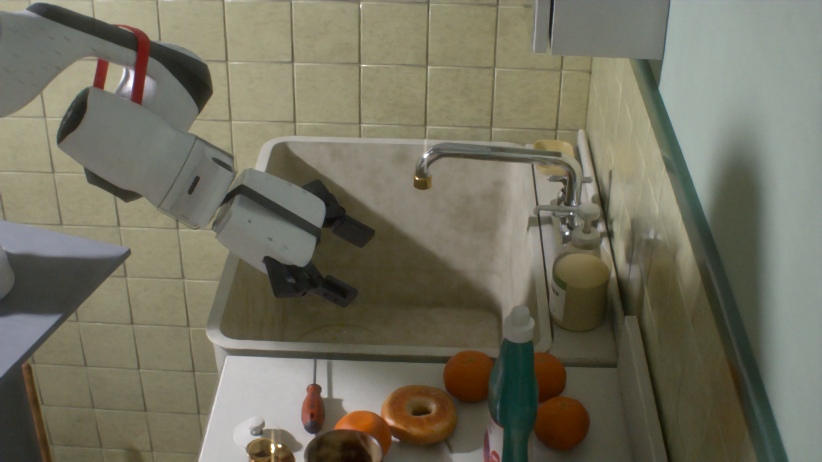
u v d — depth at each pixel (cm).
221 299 152.7
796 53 80.5
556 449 128.4
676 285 116.9
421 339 199.5
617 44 130.1
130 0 184.6
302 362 141.4
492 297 205.7
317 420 128.9
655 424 120.1
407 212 198.5
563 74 189.1
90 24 114.5
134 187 118.6
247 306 166.8
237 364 140.8
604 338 146.5
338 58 189.0
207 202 114.2
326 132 196.2
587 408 134.6
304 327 201.9
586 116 193.0
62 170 201.6
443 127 195.0
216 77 191.4
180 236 208.1
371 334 200.5
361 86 191.5
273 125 195.8
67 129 115.8
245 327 164.9
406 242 201.3
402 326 202.6
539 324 149.2
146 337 220.4
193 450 235.3
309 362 141.4
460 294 205.9
